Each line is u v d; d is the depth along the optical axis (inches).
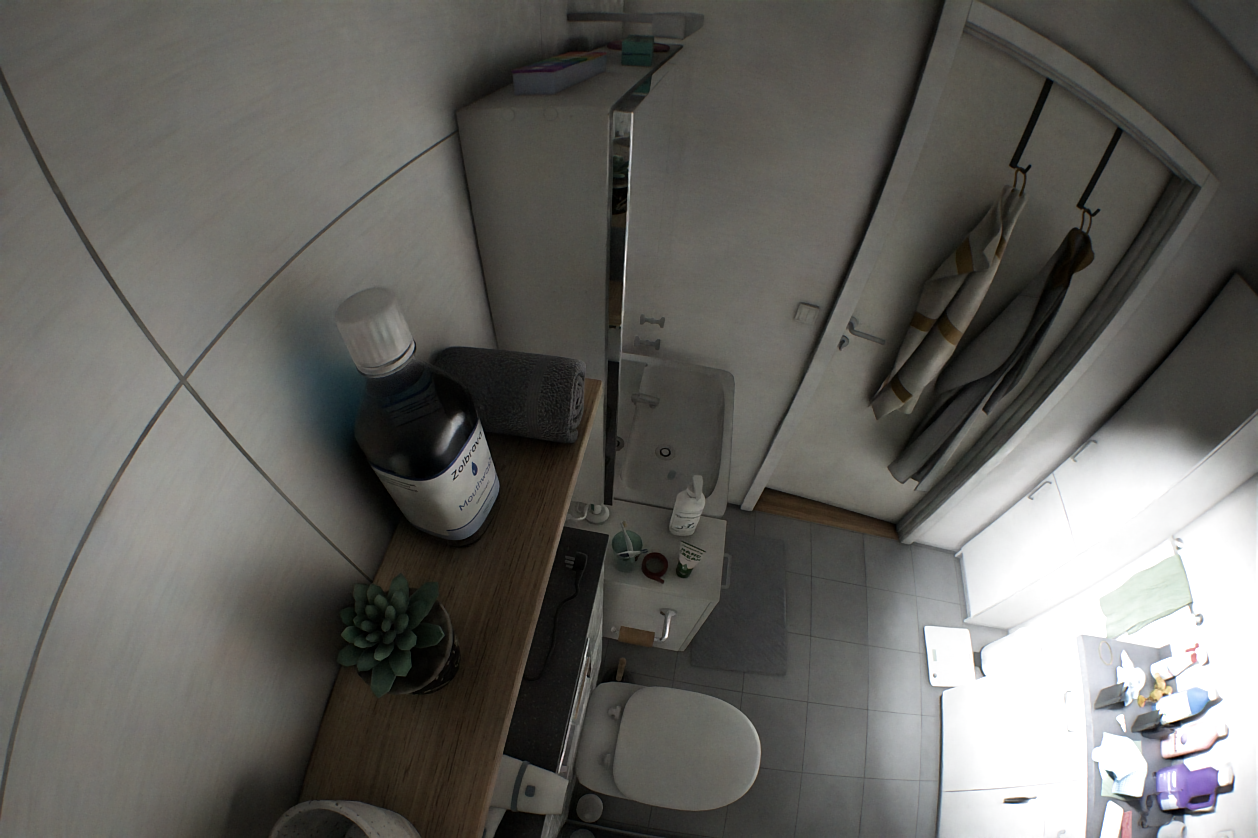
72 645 4.48
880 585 80.95
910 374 52.84
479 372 15.12
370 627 10.06
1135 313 30.34
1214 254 17.53
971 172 31.39
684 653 75.08
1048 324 37.53
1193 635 31.74
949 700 64.59
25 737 3.31
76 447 4.30
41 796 3.38
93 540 4.88
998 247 33.86
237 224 6.19
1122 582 47.83
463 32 9.82
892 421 65.76
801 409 62.54
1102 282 32.06
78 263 3.37
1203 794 21.26
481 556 15.11
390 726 12.45
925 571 82.37
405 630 10.68
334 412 11.11
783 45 24.95
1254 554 22.40
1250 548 23.15
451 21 8.99
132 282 4.50
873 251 39.62
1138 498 37.81
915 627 76.89
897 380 55.44
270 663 10.00
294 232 7.75
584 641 31.35
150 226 4.39
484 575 14.80
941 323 45.06
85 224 3.20
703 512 48.24
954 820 53.53
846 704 70.66
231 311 6.89
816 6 20.79
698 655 74.52
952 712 62.91
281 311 8.24
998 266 38.64
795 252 43.48
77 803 4.11
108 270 3.96
